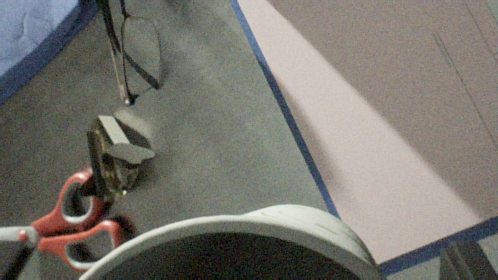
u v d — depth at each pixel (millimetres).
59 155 736
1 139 781
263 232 162
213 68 627
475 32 503
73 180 712
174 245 197
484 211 511
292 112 585
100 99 699
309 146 580
